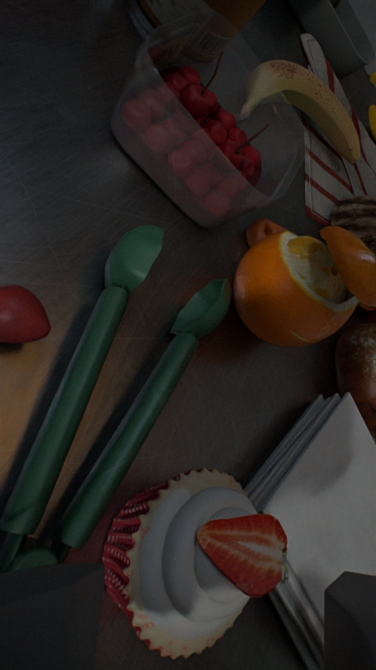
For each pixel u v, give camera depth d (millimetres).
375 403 311
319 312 230
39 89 214
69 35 240
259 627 214
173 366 193
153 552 143
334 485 247
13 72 205
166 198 259
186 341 202
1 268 174
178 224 260
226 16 285
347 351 333
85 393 160
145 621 138
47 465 144
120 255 185
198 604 138
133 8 289
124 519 167
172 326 232
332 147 485
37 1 230
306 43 517
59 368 179
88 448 178
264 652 212
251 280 233
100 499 154
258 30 434
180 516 150
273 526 151
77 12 250
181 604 137
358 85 645
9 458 155
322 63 526
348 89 601
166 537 147
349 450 270
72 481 169
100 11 265
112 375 197
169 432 210
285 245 238
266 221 302
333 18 506
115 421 191
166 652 141
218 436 233
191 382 230
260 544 145
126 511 174
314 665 225
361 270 205
